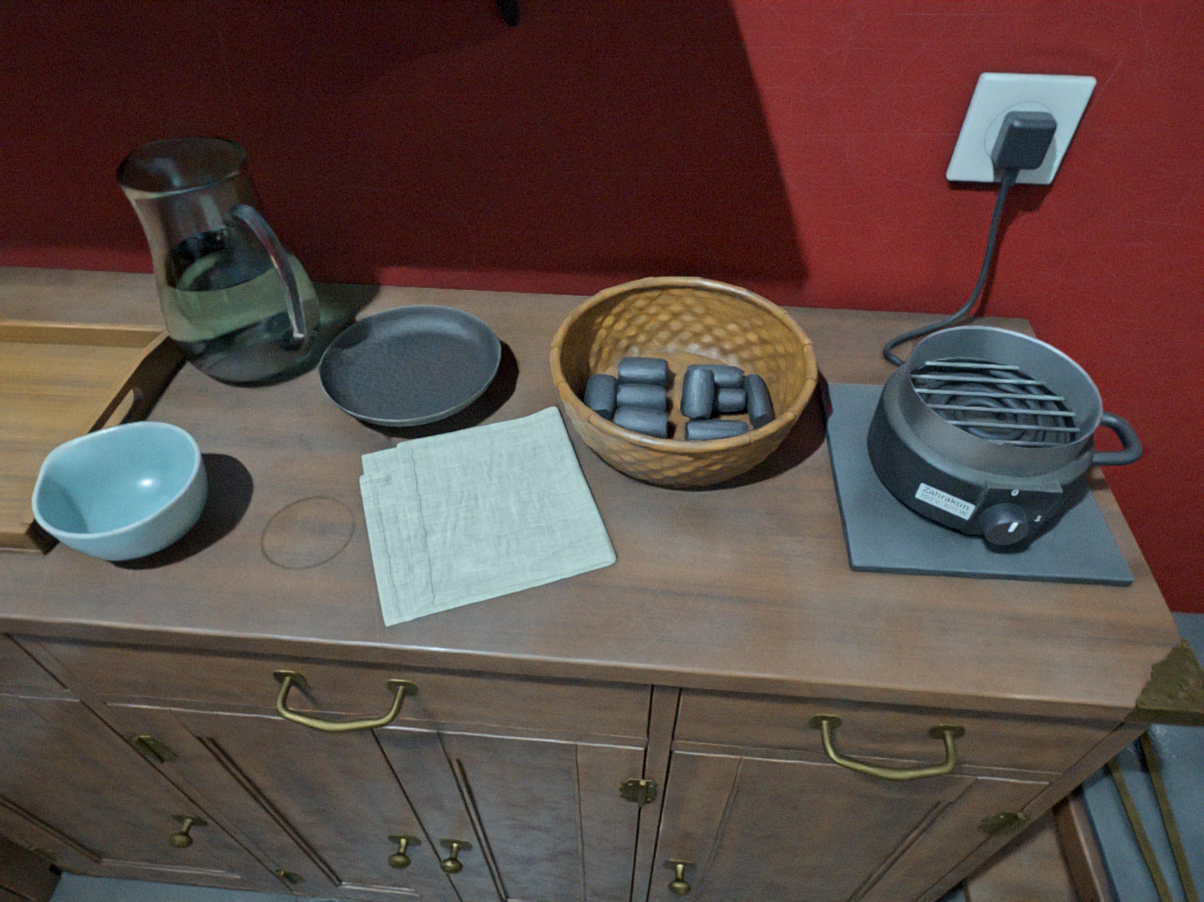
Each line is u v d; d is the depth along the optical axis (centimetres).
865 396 64.3
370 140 66.3
